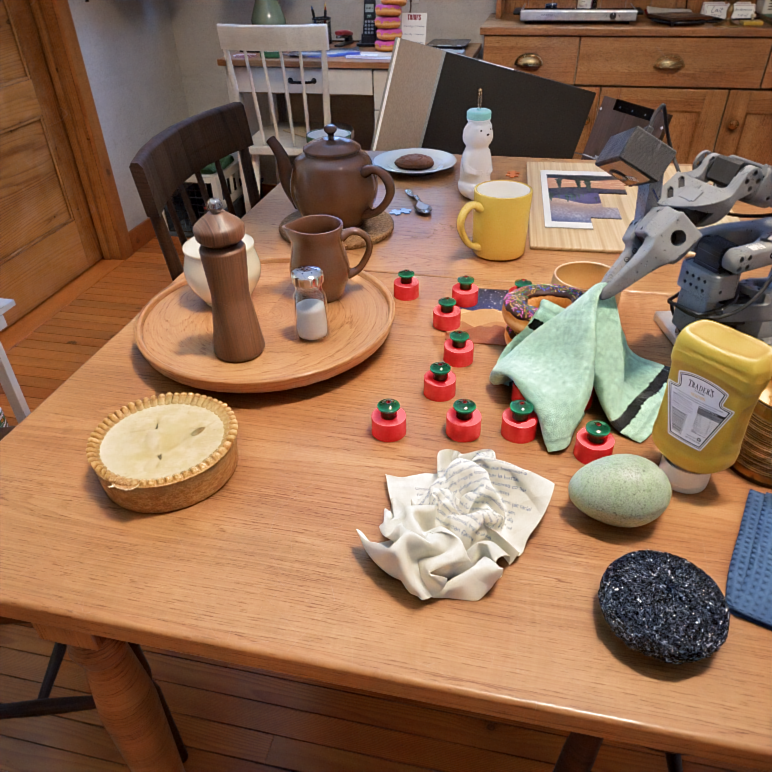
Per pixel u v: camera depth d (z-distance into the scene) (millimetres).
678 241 604
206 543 531
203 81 3105
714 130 2351
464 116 1660
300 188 993
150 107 2895
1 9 2164
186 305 806
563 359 633
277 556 519
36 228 2427
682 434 541
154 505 551
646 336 782
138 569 511
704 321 521
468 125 1110
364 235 779
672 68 2270
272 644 455
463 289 841
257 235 1064
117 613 478
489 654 446
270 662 455
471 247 956
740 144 2366
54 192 2498
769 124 2306
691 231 589
